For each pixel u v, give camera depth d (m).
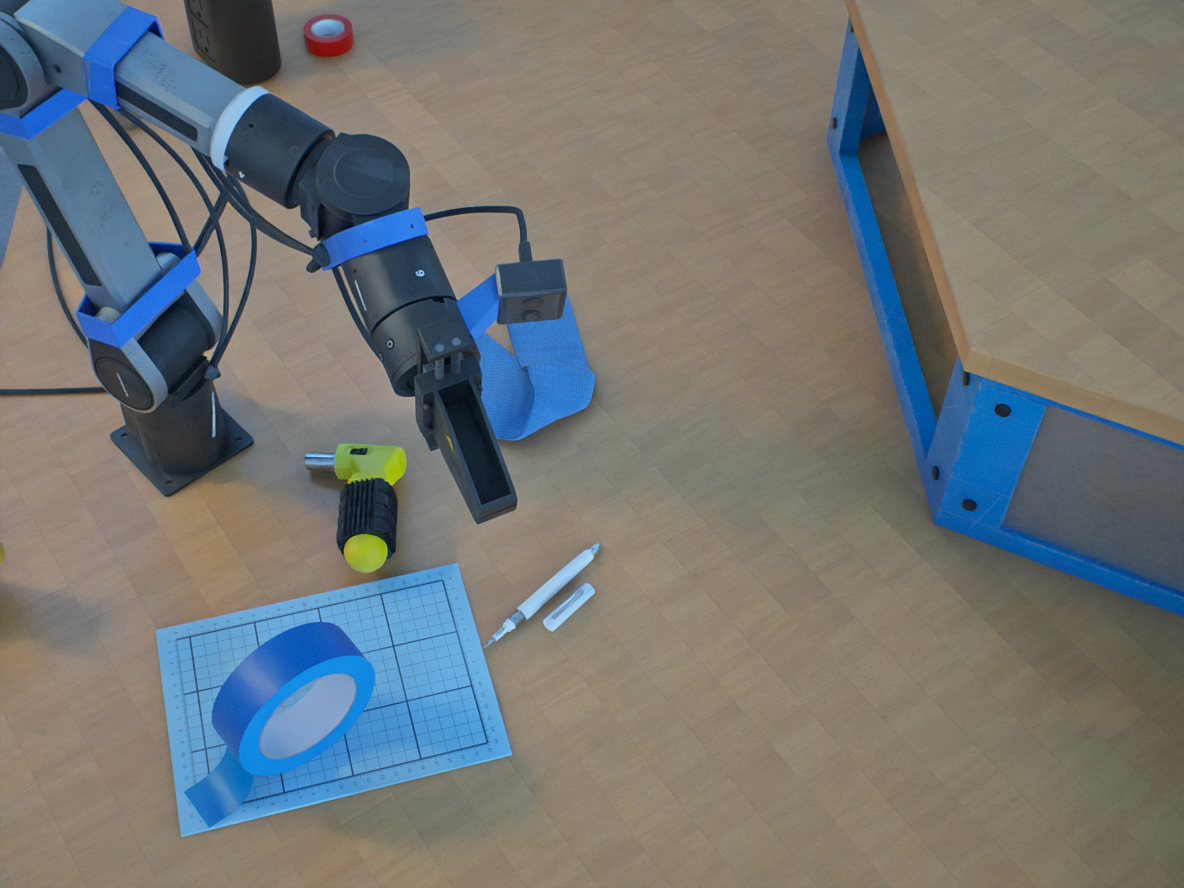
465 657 1.145
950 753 1.099
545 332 1.365
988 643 1.161
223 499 1.246
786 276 1.426
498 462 0.870
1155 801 1.075
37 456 1.274
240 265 1.429
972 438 1.146
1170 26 1.310
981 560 1.212
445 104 1.593
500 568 1.203
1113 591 1.193
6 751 1.093
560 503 1.246
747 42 1.670
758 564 1.208
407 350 0.883
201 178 1.511
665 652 1.153
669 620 1.172
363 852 1.045
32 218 1.470
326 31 1.670
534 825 1.059
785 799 1.074
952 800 1.074
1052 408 1.097
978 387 1.108
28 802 1.067
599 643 1.158
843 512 1.243
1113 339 1.062
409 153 1.540
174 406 1.190
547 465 1.273
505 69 1.634
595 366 1.348
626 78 1.625
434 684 1.129
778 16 1.703
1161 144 1.204
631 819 1.063
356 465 1.230
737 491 1.256
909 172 1.186
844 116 1.476
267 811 1.061
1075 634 1.167
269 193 0.936
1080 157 1.192
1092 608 1.183
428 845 1.049
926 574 1.202
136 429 1.264
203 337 1.189
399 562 1.206
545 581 1.195
